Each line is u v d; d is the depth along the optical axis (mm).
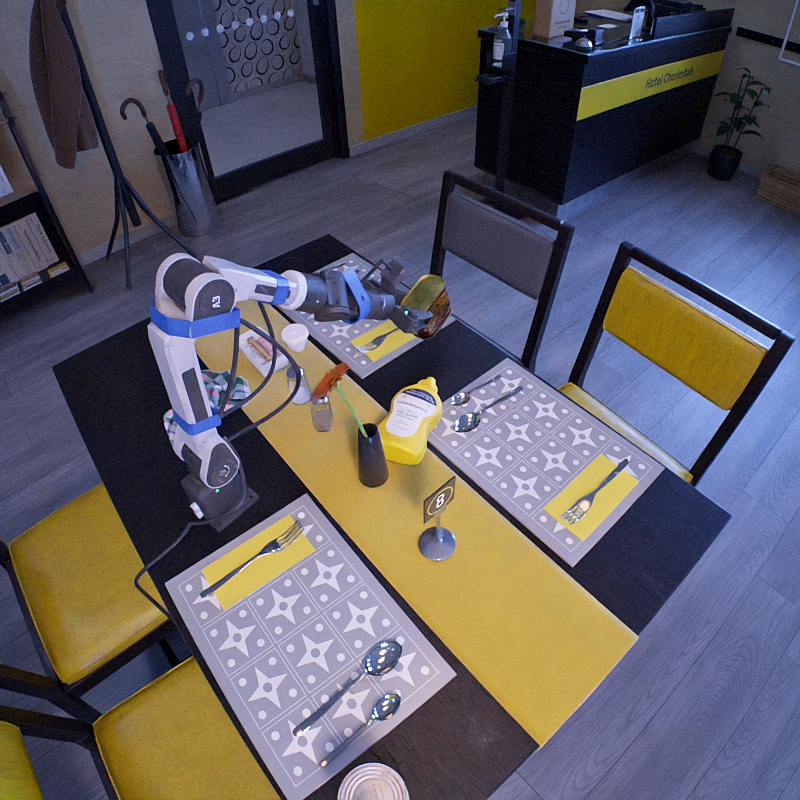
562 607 746
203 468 761
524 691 669
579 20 2734
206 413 730
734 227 2872
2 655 1382
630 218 2937
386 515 864
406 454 905
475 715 653
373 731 640
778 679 1272
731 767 1138
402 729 644
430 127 3911
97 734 883
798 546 1539
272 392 1062
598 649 700
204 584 784
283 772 606
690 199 3102
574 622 730
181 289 616
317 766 611
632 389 2035
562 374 2104
